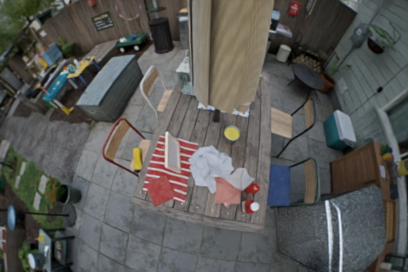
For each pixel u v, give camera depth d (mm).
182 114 1067
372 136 1207
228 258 1360
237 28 311
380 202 623
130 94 1973
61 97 2184
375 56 895
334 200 698
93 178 1597
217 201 842
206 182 884
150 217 1486
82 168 1635
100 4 1469
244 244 1415
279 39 2211
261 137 1019
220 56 424
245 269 1312
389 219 652
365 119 1337
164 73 2253
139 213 1493
